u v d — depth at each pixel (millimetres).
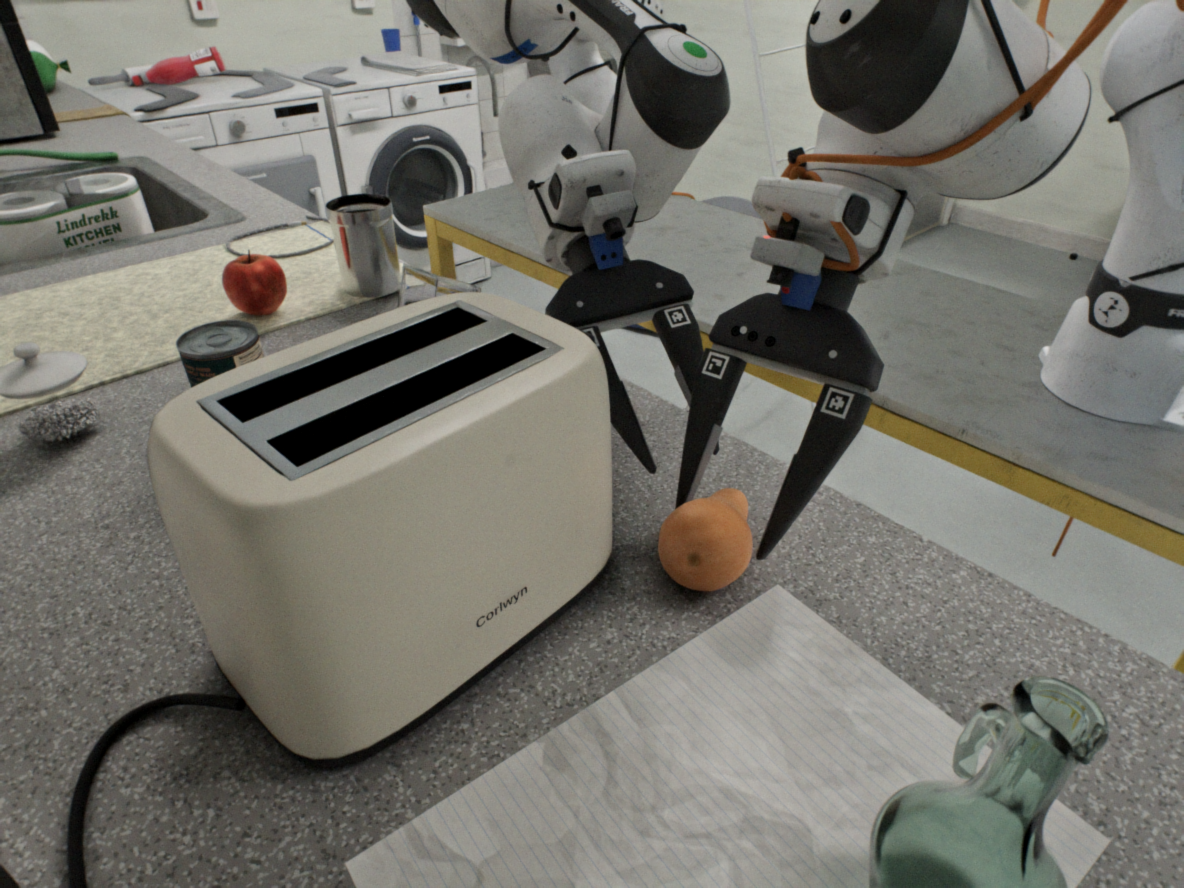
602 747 450
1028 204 3698
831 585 561
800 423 2388
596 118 738
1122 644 517
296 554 348
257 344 672
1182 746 454
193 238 1154
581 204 621
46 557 580
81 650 507
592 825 411
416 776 435
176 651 507
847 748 451
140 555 583
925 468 2196
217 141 2334
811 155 524
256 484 352
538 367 445
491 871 391
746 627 527
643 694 481
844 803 423
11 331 885
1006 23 404
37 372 666
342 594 370
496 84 3598
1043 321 1006
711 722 465
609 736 456
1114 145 3351
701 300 1054
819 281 526
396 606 397
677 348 624
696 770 438
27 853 397
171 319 914
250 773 435
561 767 439
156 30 2599
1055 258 3574
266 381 429
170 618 531
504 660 493
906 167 500
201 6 2627
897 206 508
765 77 3266
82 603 542
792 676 493
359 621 384
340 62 2924
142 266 1051
